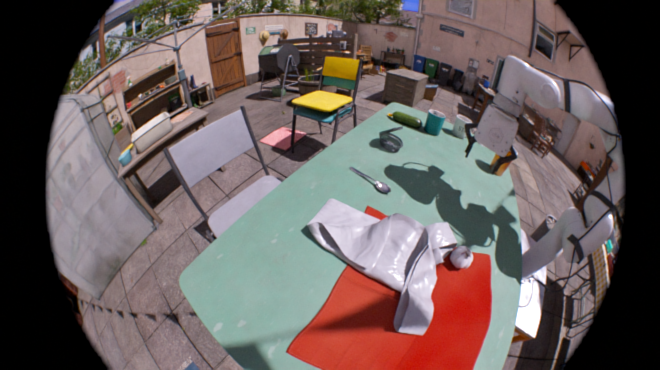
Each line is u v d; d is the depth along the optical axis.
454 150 0.619
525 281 0.324
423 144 0.626
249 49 3.382
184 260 0.928
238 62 3.383
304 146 1.871
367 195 0.441
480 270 0.291
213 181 1.494
